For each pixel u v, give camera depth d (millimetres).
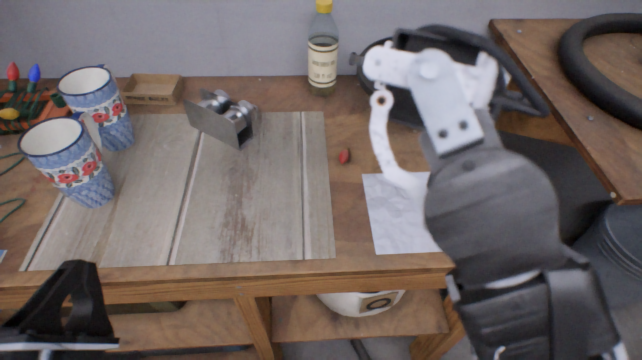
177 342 865
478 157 186
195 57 817
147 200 614
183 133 724
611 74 656
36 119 740
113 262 539
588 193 1342
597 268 1260
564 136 617
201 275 531
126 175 649
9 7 710
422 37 216
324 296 859
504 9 773
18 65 807
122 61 814
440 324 910
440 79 188
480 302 200
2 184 630
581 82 601
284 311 920
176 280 532
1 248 550
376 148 217
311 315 915
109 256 545
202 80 843
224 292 596
